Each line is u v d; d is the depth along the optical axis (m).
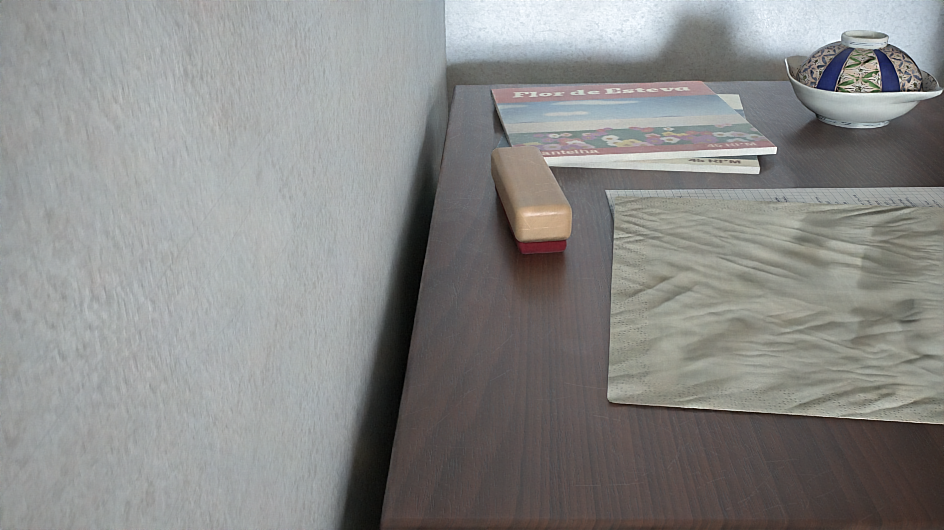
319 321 0.343
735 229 0.566
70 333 0.146
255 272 0.255
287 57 0.294
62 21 0.144
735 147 0.675
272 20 0.275
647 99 0.789
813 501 0.348
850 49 0.729
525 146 0.623
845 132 0.733
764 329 0.459
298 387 0.307
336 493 0.375
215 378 0.219
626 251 0.541
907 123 0.750
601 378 0.426
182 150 0.198
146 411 0.177
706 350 0.442
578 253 0.545
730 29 1.097
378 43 0.510
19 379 0.131
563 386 0.421
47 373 0.139
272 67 0.275
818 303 0.481
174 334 0.192
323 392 0.349
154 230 0.181
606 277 0.517
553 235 0.536
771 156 0.687
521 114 0.757
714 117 0.740
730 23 1.095
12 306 0.129
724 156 0.674
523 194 0.546
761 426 0.391
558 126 0.727
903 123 0.750
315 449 0.334
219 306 0.223
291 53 0.300
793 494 0.352
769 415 0.398
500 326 0.470
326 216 0.357
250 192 0.250
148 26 0.179
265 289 0.265
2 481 0.126
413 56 0.708
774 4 1.084
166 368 0.187
